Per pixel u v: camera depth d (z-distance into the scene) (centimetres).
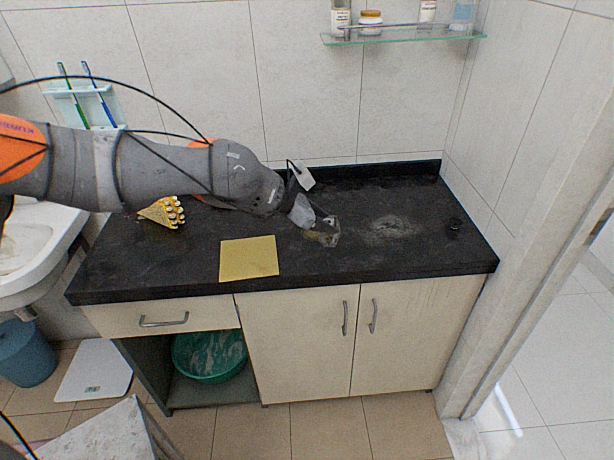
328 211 106.1
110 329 96.8
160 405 132.8
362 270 87.0
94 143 52.8
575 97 62.4
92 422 78.9
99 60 91.8
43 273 96.8
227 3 85.9
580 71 61.0
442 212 104.1
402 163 117.6
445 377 129.5
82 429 77.8
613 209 70.3
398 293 96.5
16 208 115.8
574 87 62.5
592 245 191.2
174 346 139.8
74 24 86.2
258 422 137.4
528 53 73.5
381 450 128.6
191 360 148.0
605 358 153.5
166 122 103.8
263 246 93.6
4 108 97.7
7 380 153.8
